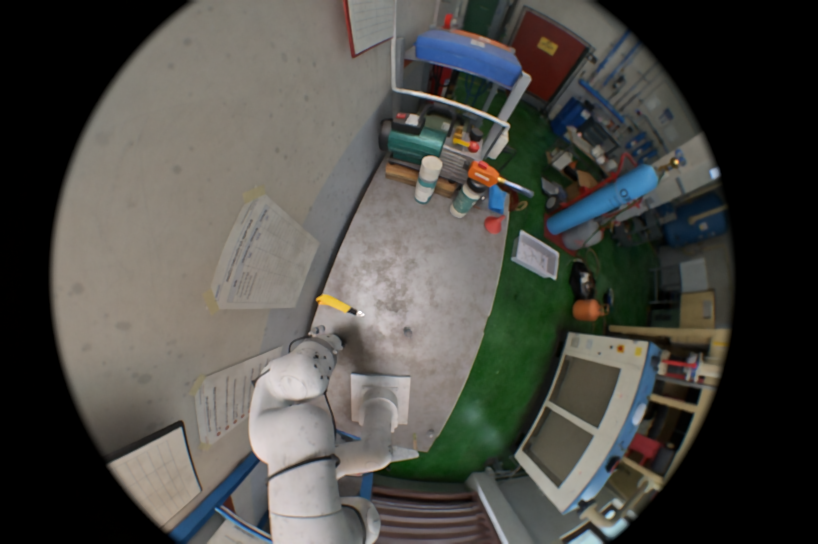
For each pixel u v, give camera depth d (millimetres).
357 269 598
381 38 169
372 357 558
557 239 1518
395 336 569
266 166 208
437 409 531
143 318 75
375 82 339
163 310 104
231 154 140
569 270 1476
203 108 70
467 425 1263
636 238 1605
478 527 471
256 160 184
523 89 270
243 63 69
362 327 572
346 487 420
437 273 598
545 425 982
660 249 1557
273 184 241
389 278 594
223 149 125
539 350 1360
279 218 291
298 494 73
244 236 222
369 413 405
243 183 182
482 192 446
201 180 117
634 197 493
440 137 433
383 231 617
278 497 64
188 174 97
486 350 1369
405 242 612
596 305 1100
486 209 635
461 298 587
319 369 217
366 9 86
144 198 57
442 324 575
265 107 143
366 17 102
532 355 1355
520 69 234
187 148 81
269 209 255
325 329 569
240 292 245
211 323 189
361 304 582
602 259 1507
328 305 581
